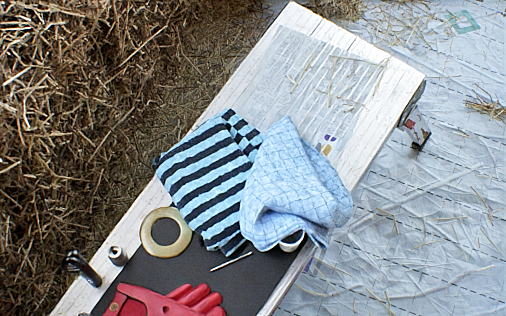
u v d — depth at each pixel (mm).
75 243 1615
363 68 1333
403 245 1709
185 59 1904
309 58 1344
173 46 1793
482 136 1817
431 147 1809
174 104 1857
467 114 1843
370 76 1326
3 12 1017
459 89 1873
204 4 1848
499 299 1648
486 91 1869
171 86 1760
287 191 1143
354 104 1304
